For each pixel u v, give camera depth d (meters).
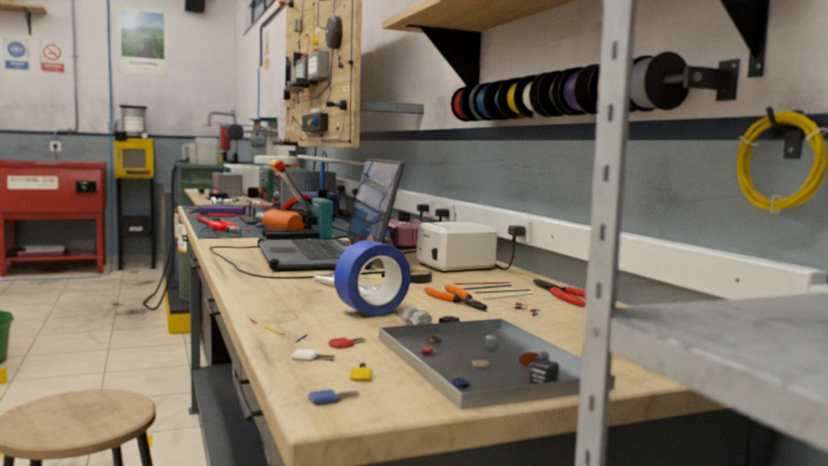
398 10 2.294
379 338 0.942
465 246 1.480
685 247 1.042
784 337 0.508
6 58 5.823
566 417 0.727
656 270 1.099
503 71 1.627
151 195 6.021
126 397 1.430
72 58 6.014
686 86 0.966
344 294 1.059
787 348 0.478
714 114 1.024
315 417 0.668
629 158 1.207
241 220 2.361
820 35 0.861
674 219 1.106
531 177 1.516
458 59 1.725
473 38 1.733
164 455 2.486
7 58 5.826
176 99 6.383
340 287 1.064
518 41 1.559
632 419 0.763
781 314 0.583
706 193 1.041
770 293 0.897
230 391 2.624
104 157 6.213
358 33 1.923
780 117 0.889
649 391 0.771
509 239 1.550
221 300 1.176
